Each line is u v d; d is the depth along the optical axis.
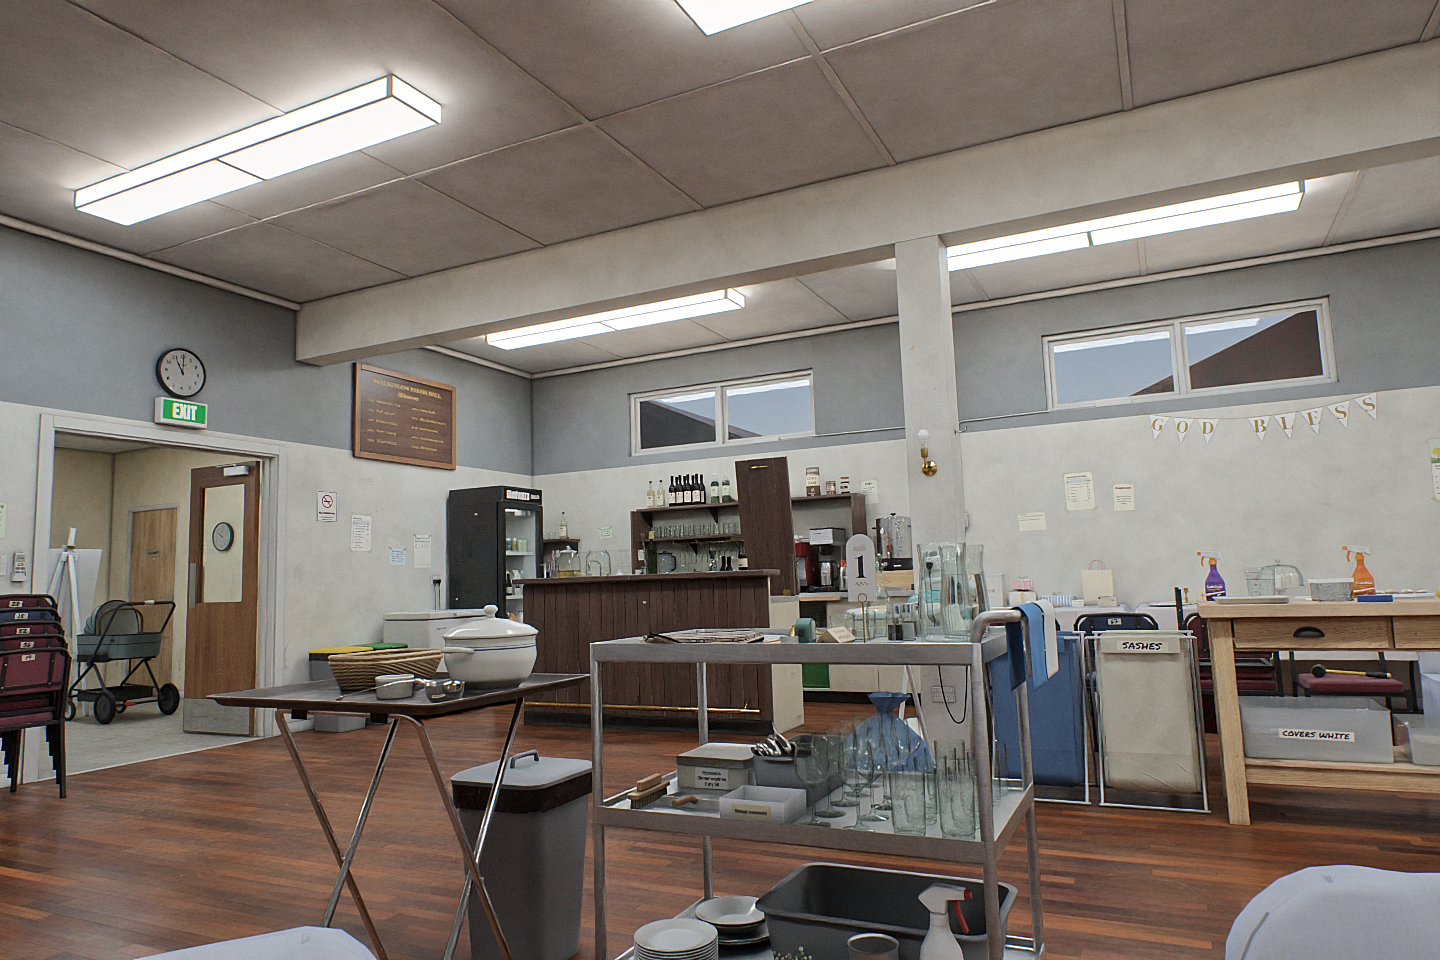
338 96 4.193
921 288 4.979
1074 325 7.434
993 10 3.740
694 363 8.980
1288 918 0.632
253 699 1.974
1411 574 6.309
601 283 5.930
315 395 7.313
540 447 9.728
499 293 6.304
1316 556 6.563
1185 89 4.411
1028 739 2.152
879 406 8.105
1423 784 3.381
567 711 6.729
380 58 3.931
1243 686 4.508
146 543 10.035
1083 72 4.229
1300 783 3.549
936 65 4.130
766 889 3.040
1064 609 6.585
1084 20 3.829
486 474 9.084
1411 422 6.384
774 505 6.655
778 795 2.034
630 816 2.007
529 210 5.567
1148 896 2.857
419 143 4.689
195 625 7.104
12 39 3.713
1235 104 4.373
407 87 4.126
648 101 4.355
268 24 3.672
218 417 6.543
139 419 6.034
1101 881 3.008
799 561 7.958
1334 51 4.125
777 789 2.037
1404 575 6.326
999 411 7.639
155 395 6.144
